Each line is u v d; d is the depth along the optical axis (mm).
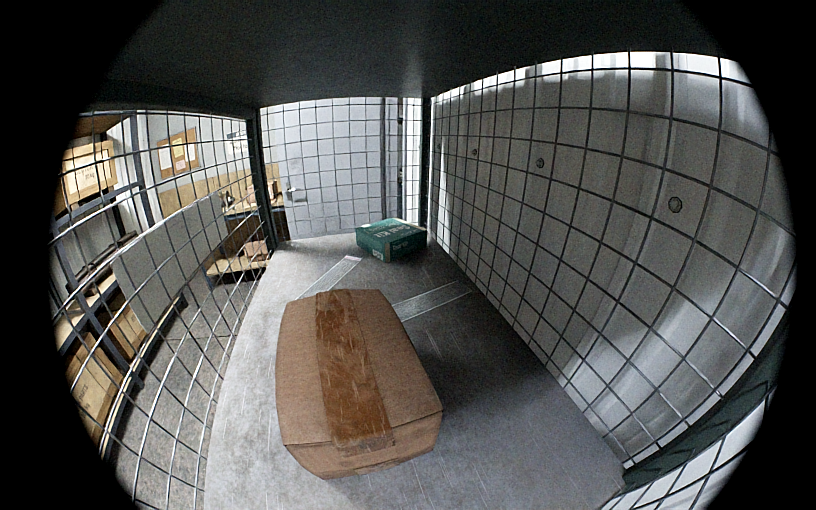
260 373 293
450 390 300
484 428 247
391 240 597
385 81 428
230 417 217
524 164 362
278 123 1443
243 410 232
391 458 185
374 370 196
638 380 203
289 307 264
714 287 116
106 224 916
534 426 242
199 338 1481
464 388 302
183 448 674
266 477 164
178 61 107
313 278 533
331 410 156
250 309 418
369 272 565
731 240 94
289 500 148
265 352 330
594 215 265
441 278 551
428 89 511
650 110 148
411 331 401
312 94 477
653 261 190
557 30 139
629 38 98
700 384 118
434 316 436
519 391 293
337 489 172
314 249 668
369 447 151
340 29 172
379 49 245
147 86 100
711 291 120
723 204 97
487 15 143
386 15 153
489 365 337
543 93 292
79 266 560
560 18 116
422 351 362
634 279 216
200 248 305
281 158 1586
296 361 195
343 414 155
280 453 196
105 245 912
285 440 131
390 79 413
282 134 1497
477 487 181
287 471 178
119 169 1000
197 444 744
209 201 336
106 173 653
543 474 183
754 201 62
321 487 171
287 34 156
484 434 240
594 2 75
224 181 2090
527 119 324
